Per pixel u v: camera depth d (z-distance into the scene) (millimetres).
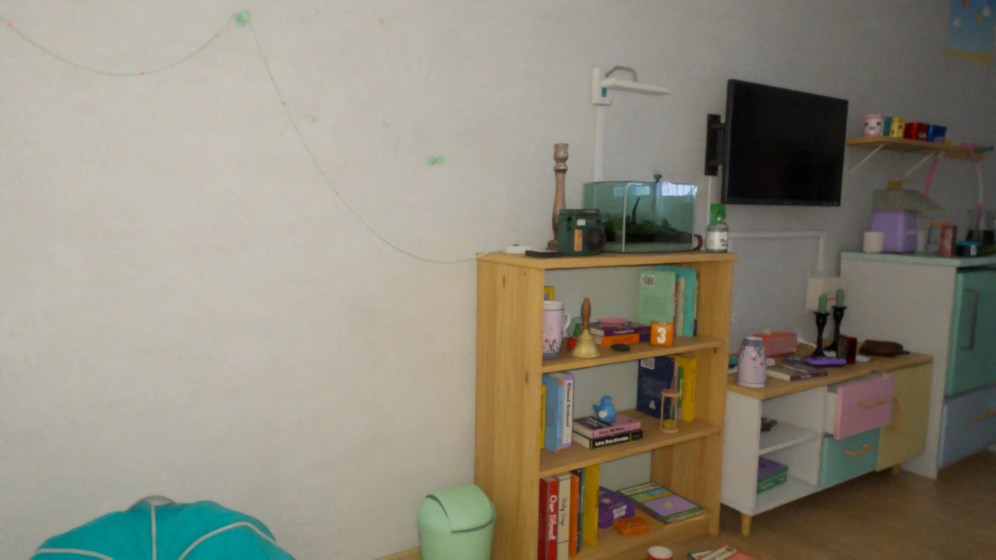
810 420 2263
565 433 1890
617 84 1885
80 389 1414
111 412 1450
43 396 1379
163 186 1458
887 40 2964
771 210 2640
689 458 2216
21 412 1361
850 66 2830
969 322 2650
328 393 1716
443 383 1900
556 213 1881
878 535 2168
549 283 2030
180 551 1185
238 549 1219
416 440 1872
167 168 1459
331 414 1726
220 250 1536
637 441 1961
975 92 3469
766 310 2691
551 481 1761
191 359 1527
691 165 2362
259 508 1650
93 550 1134
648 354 1894
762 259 2642
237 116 1526
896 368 2441
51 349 1378
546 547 1776
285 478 1678
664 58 2236
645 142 2229
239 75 1519
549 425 1871
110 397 1446
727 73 2414
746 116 2309
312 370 1686
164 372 1499
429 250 1831
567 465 1771
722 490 2157
